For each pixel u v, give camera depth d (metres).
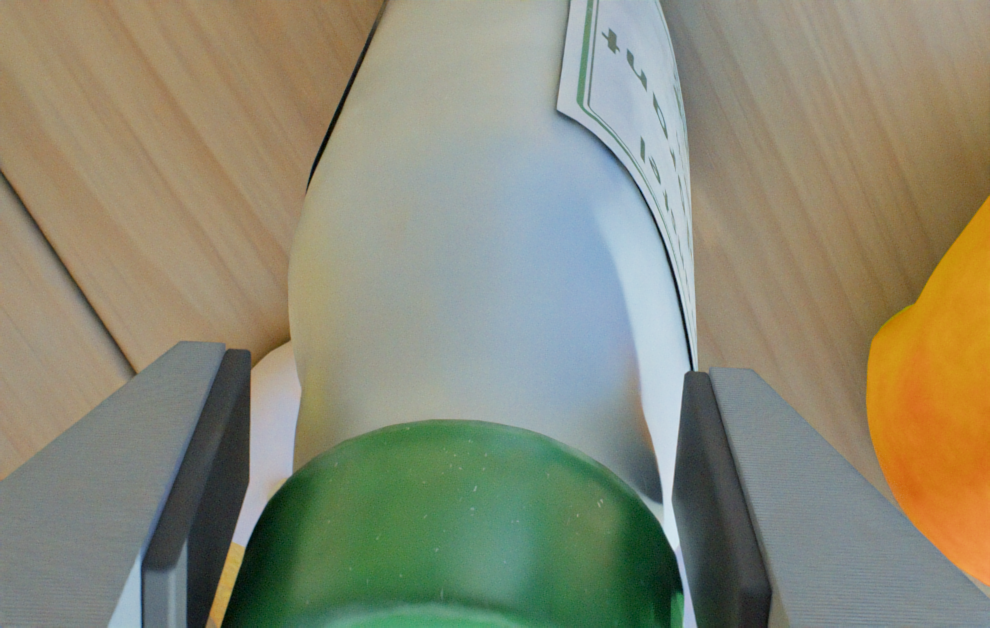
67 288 0.223
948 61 0.203
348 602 0.098
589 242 0.129
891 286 0.218
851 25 0.201
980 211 0.197
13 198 0.218
